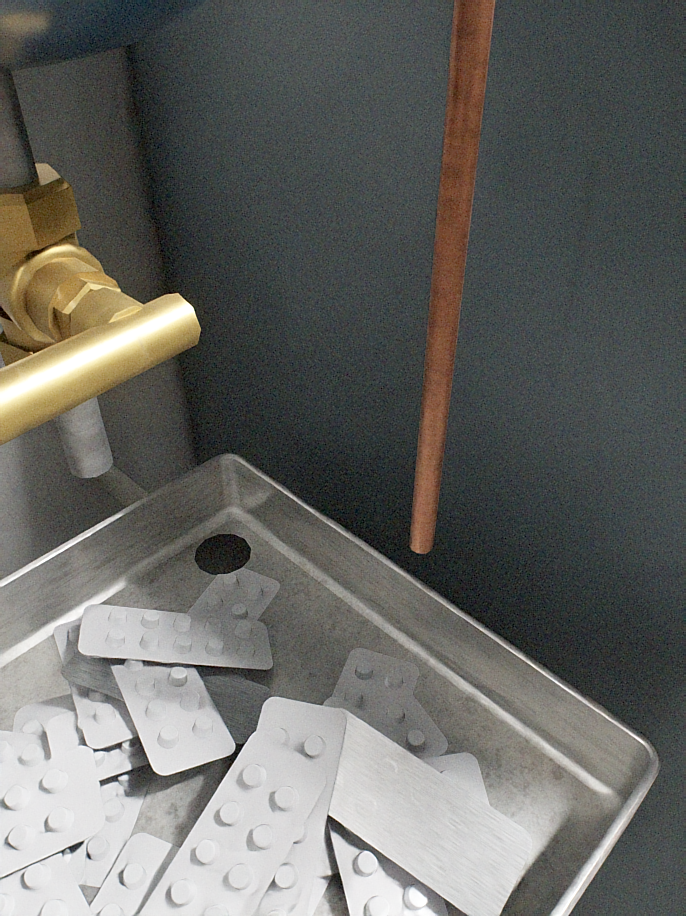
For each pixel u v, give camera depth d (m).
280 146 0.341
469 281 0.299
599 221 0.247
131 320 0.138
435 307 0.178
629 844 0.405
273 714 0.306
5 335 0.171
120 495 0.505
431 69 0.265
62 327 0.147
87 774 0.294
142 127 0.414
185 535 0.436
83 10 0.099
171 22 0.121
